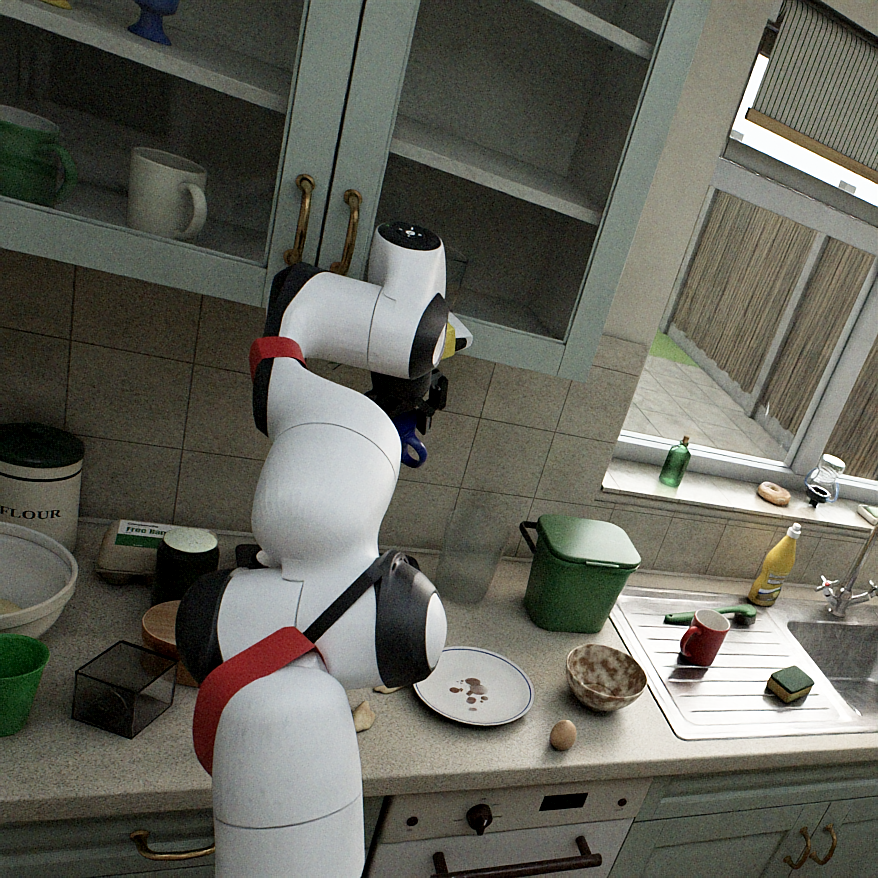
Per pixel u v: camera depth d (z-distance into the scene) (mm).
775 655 1952
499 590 1720
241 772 663
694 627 1736
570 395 1690
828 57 1591
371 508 769
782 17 1521
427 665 773
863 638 2303
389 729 1287
